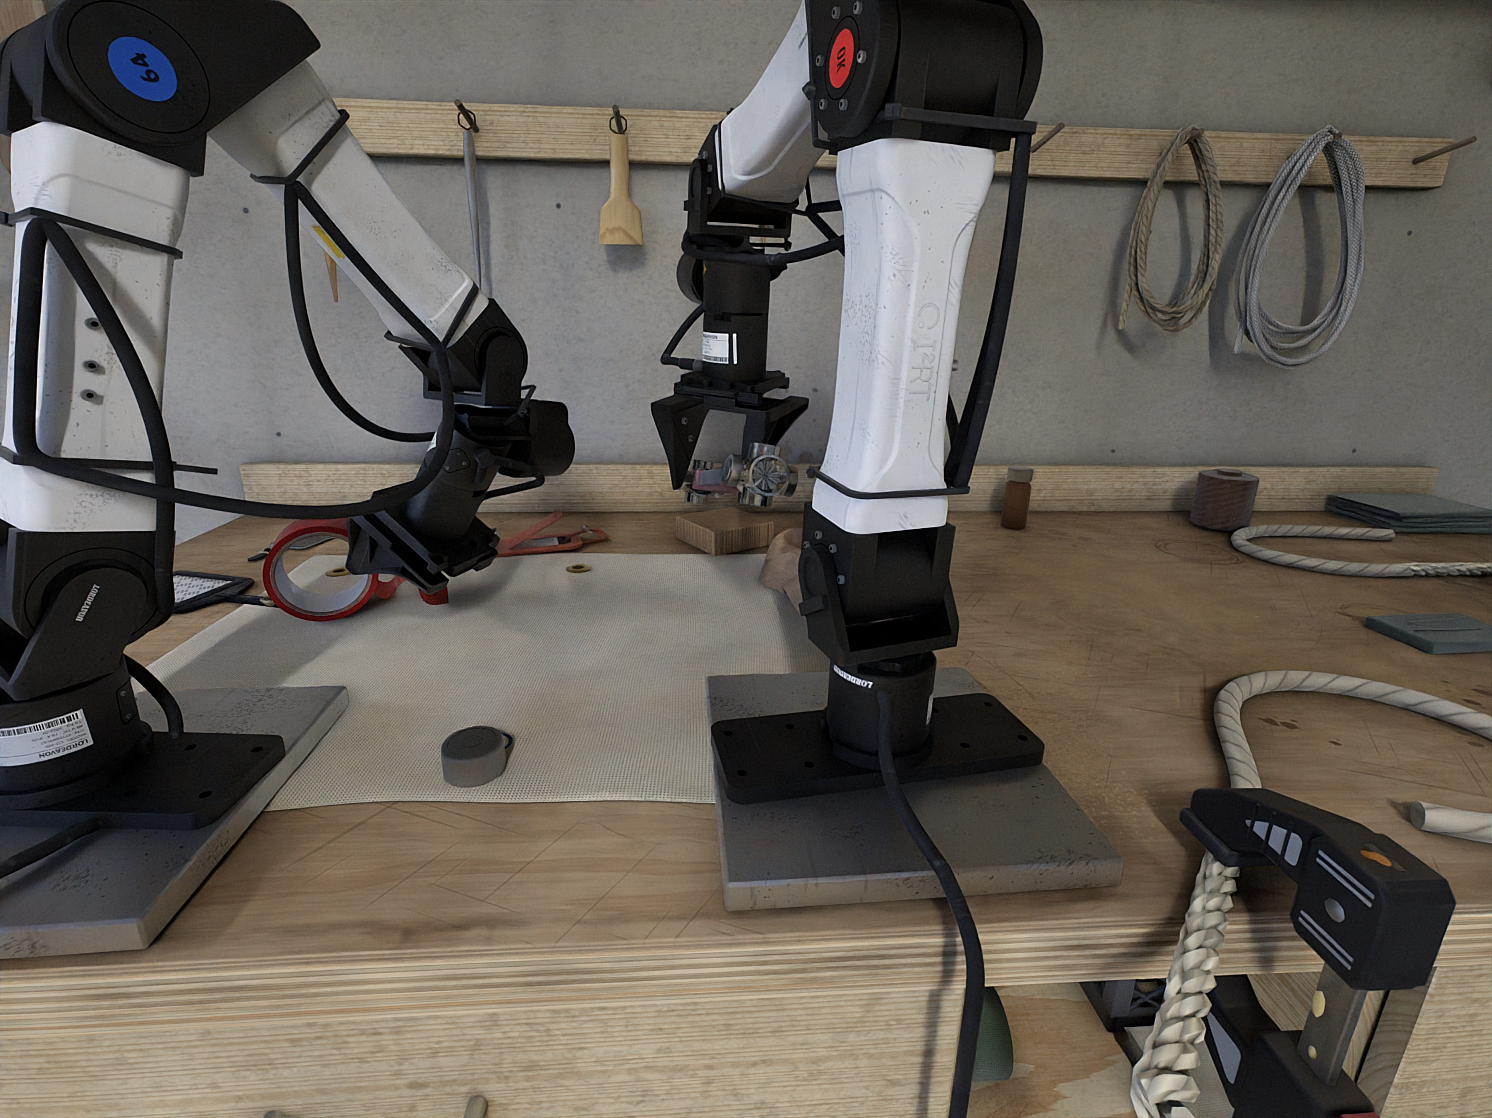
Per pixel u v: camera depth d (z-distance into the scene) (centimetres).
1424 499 104.6
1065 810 38.3
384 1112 35.5
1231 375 104.0
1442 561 86.3
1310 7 90.8
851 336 37.6
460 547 59.8
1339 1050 30.2
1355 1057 42.2
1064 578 78.3
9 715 34.6
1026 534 94.3
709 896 34.5
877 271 34.6
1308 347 103.6
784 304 96.7
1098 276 98.6
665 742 46.9
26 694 33.7
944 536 39.3
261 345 93.5
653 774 43.5
